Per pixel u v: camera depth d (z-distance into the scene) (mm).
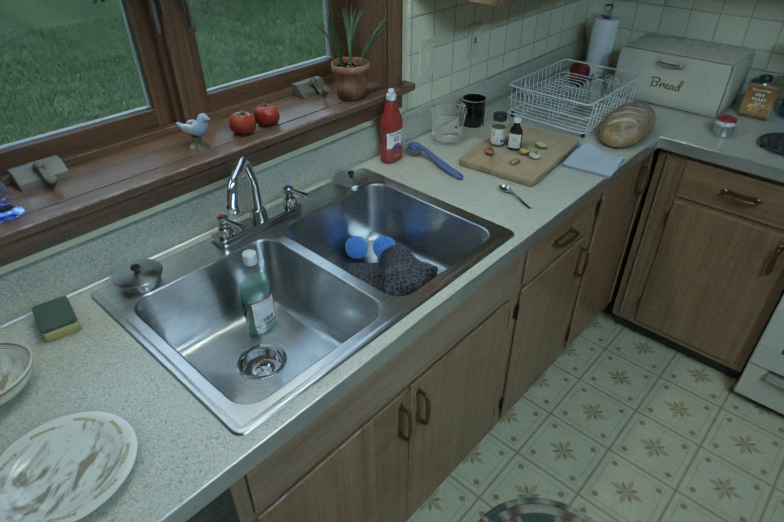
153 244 1315
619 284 2407
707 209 1940
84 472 859
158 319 1254
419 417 1383
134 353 1072
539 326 1819
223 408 962
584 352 2345
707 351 2163
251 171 1308
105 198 1158
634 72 2071
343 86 1586
